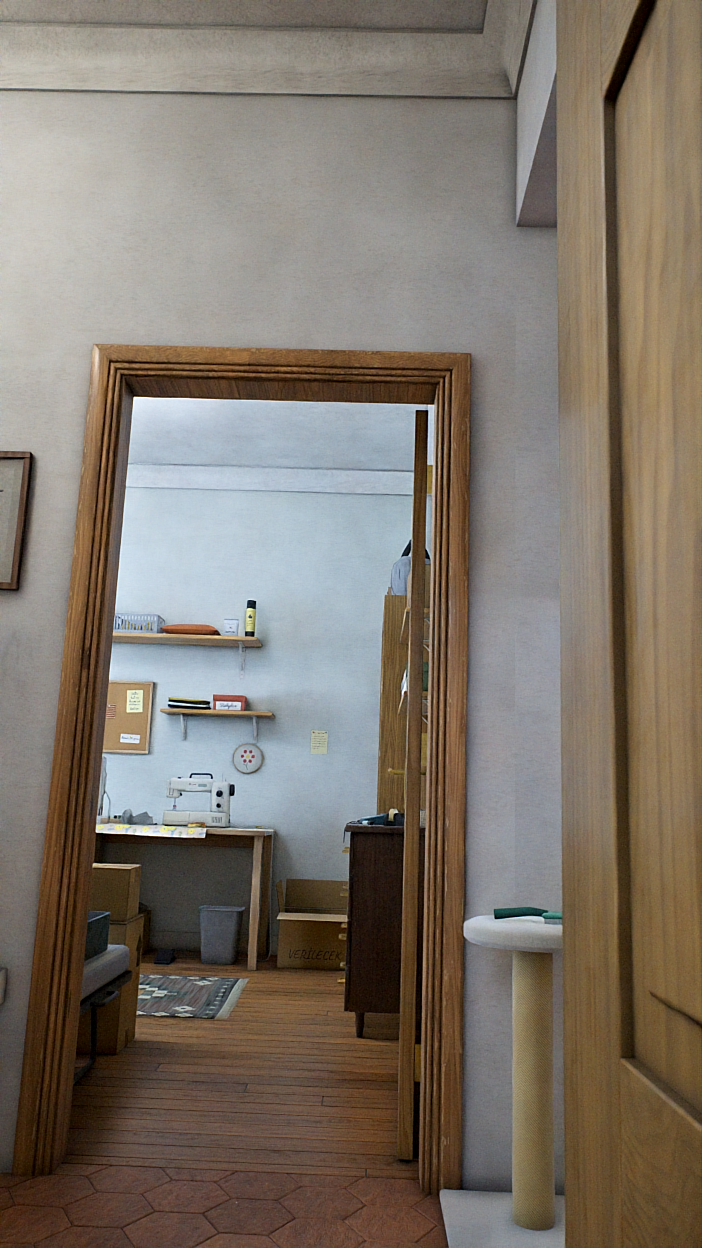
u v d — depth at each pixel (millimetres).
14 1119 2268
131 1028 3515
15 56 2802
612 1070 469
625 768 489
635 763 476
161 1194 2148
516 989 2095
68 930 2340
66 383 2644
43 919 2337
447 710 2423
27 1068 2270
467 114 2788
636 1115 432
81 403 2631
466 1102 2255
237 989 4587
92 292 2698
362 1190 2213
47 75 2816
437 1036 2269
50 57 2800
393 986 3710
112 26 2737
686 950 386
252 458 6083
